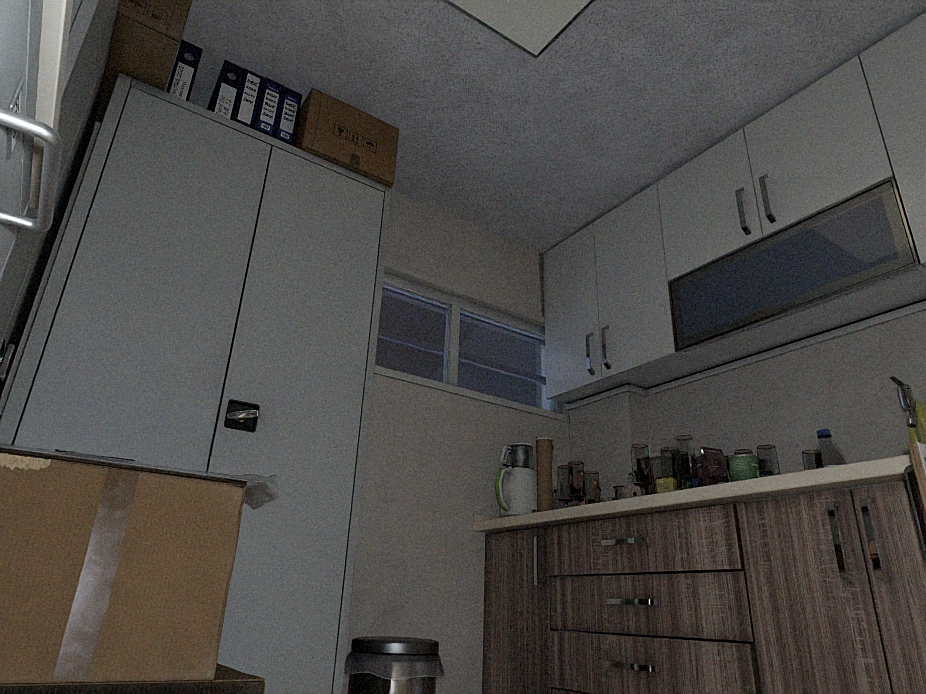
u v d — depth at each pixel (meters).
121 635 1.061
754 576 1.633
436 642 1.963
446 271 2.974
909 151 1.929
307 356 1.929
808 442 2.229
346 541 1.816
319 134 2.204
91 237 1.681
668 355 2.519
